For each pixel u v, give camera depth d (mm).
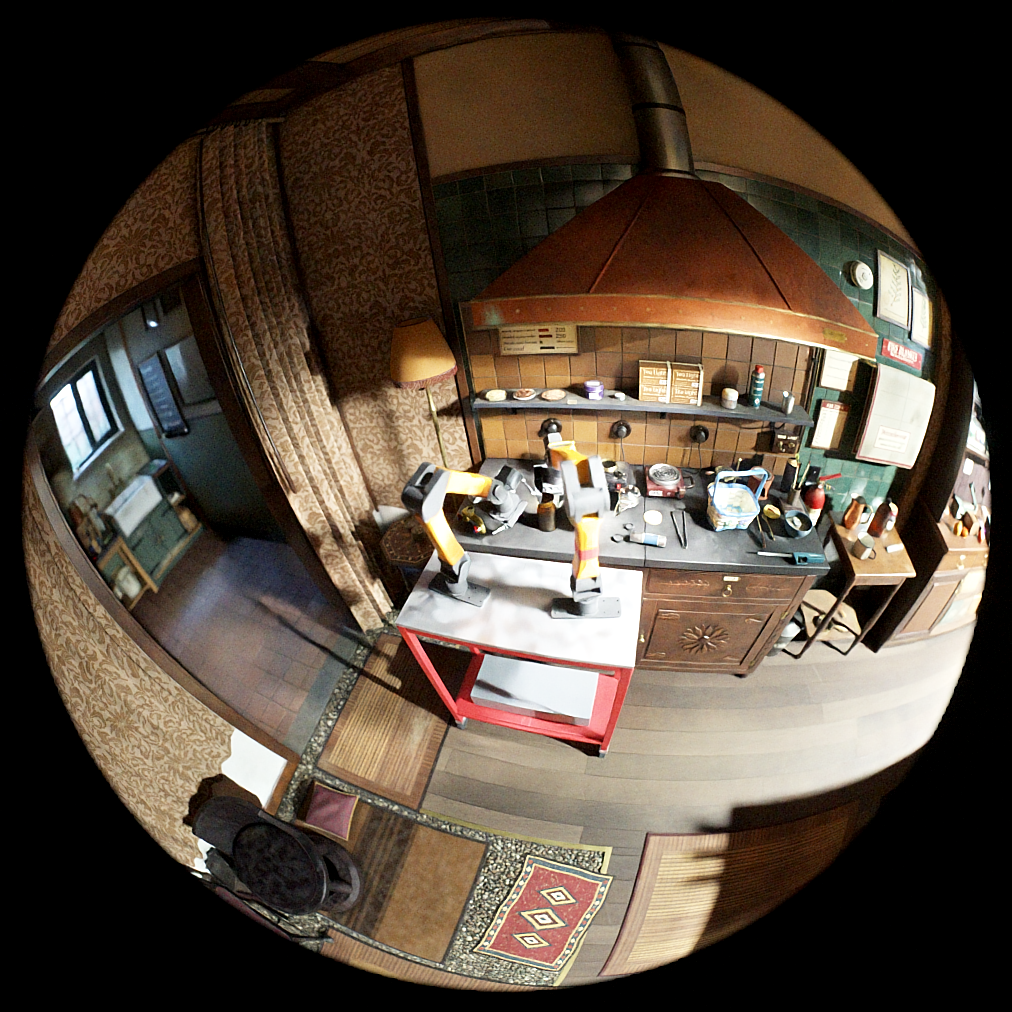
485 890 1041
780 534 1209
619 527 1369
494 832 1270
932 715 826
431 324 1339
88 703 499
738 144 710
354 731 1700
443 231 1225
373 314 1517
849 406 1150
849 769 1002
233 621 2341
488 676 1587
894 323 833
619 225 768
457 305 1415
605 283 816
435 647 2086
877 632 1467
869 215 601
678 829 1136
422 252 1301
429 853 1191
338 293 1480
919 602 1119
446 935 829
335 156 1039
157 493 2698
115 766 484
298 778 1477
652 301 801
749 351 1197
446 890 1038
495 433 1741
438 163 1043
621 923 809
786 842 864
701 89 579
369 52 577
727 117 638
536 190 1057
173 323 1760
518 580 1211
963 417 696
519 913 928
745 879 796
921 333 768
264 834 887
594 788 1382
